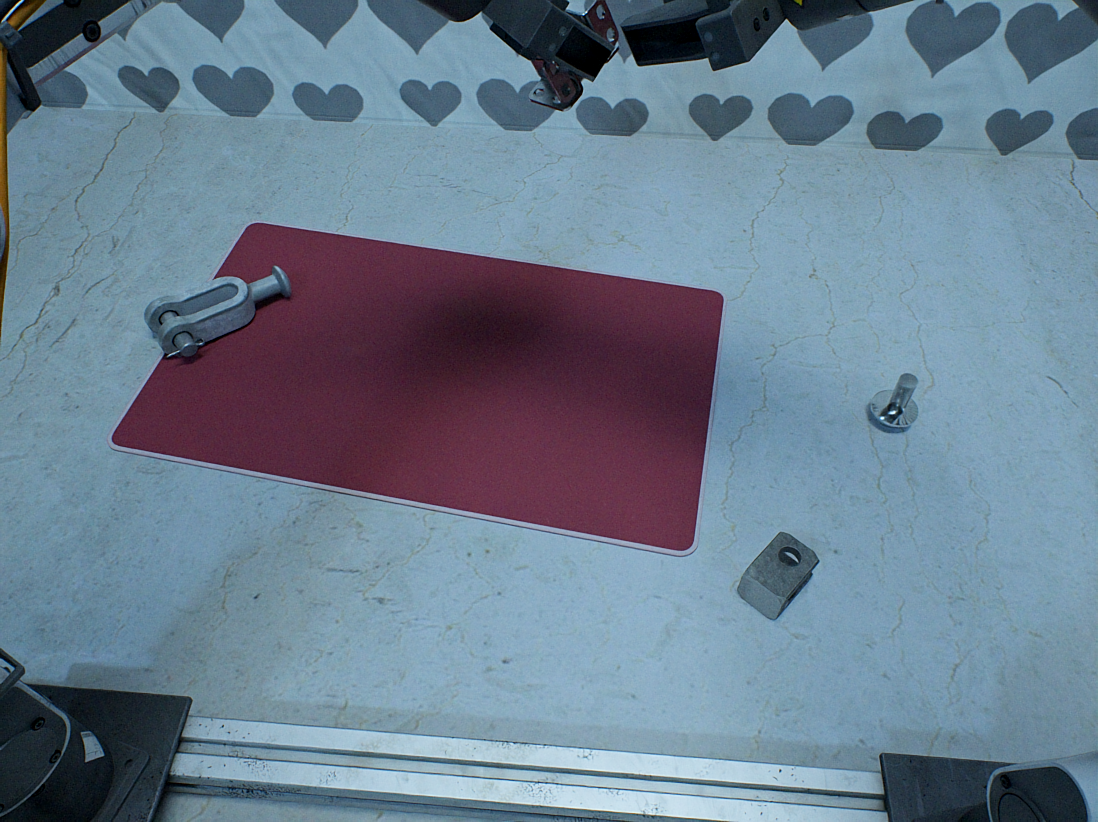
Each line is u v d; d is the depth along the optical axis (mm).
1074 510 744
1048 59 956
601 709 637
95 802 540
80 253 936
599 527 728
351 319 874
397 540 723
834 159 1045
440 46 999
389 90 1048
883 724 632
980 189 1012
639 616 682
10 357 844
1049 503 748
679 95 1023
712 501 748
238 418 796
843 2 437
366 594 692
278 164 1033
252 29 1001
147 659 659
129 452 773
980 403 816
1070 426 800
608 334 863
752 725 631
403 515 737
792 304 894
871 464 772
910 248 948
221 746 587
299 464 766
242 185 1008
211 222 968
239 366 835
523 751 579
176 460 767
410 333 863
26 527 728
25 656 659
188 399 810
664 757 577
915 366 844
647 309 885
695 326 871
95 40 350
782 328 874
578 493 749
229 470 761
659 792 564
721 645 668
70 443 782
